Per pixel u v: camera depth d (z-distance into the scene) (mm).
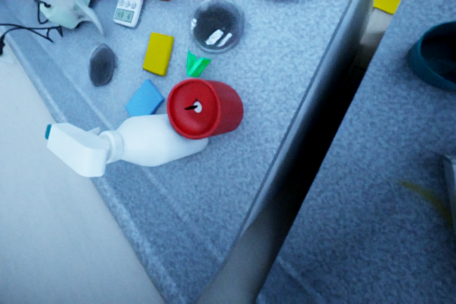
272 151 328
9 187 322
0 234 267
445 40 331
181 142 326
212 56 420
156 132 308
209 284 310
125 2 581
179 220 366
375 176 339
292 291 336
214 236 343
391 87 353
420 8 357
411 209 312
